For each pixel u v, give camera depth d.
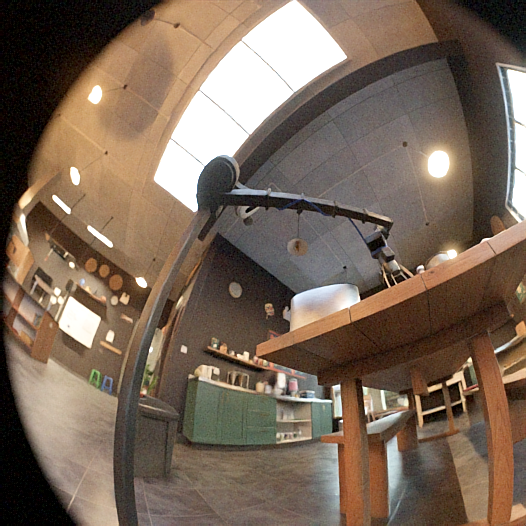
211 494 0.586
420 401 3.139
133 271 3.927
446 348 0.440
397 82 1.262
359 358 0.608
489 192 1.894
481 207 2.420
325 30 0.705
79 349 1.877
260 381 2.997
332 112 1.809
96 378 2.175
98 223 2.215
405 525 0.318
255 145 2.174
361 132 2.041
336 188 2.882
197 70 0.913
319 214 3.325
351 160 2.447
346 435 0.526
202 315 2.648
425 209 3.070
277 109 1.714
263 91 1.469
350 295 0.608
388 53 0.895
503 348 1.947
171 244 3.479
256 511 0.528
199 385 1.782
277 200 0.563
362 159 2.418
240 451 1.870
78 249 2.111
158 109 1.149
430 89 1.184
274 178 2.683
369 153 2.319
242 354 2.996
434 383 1.767
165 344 3.164
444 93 1.142
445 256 0.341
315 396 4.389
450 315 0.392
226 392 2.056
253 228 3.492
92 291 2.605
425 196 2.829
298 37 0.808
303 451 2.206
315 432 3.142
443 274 0.285
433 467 0.769
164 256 3.731
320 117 1.879
